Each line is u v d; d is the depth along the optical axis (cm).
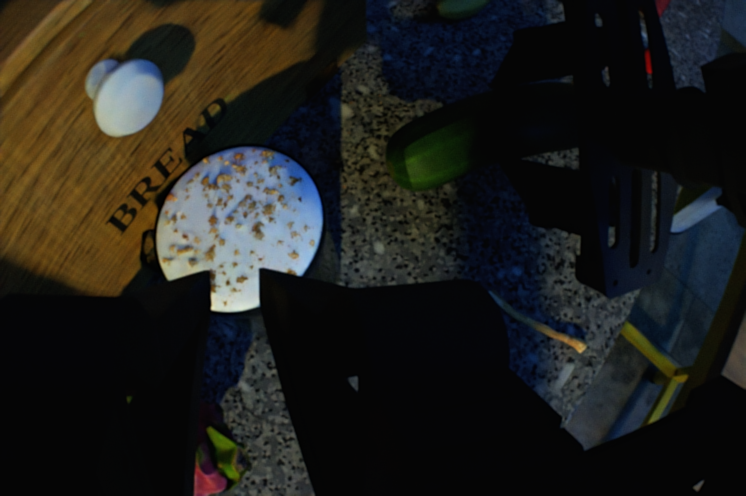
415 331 5.3
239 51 22.7
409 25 35.7
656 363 101.3
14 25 11.7
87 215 19.9
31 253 17.3
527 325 27.9
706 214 107.6
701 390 5.1
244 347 27.9
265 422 26.5
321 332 6.7
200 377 9.6
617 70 15.3
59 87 14.0
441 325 5.4
